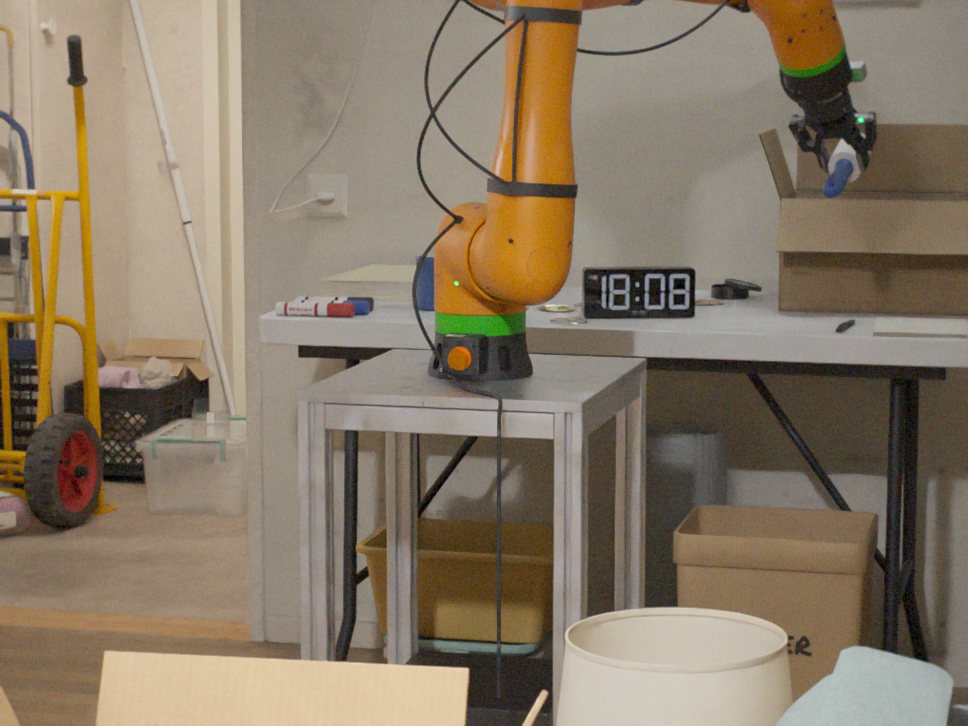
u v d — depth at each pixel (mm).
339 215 4583
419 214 4550
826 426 4414
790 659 3864
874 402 4385
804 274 4067
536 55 3202
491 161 4501
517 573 3973
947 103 4277
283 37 4568
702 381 4460
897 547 3873
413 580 3778
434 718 1677
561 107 3225
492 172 3254
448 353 3374
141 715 1712
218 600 5086
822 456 4423
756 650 2231
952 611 4404
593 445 4529
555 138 3220
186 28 6742
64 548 5597
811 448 4426
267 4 4567
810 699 1479
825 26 3432
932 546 4396
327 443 3328
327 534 3344
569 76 3229
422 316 4011
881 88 4302
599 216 4464
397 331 3936
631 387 3544
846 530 4056
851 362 3757
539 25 3195
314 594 3360
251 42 4573
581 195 4467
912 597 4302
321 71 4559
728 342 3801
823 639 3845
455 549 4239
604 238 4468
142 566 5409
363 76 4539
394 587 3763
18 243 6178
